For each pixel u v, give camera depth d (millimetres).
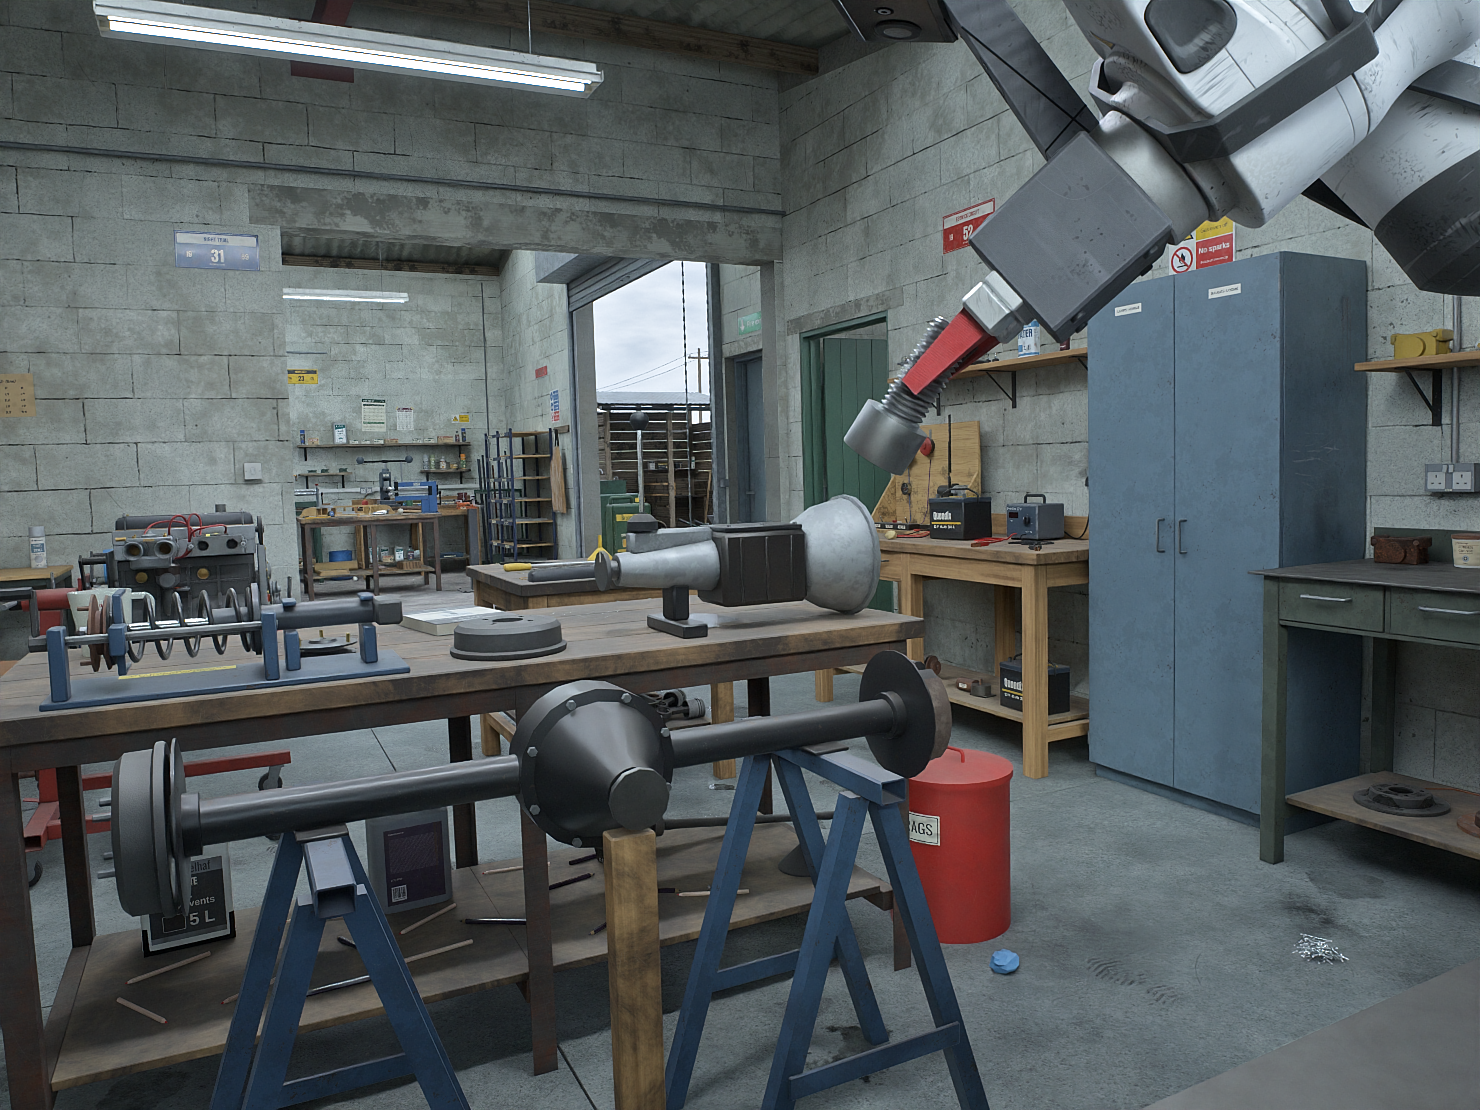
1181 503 3475
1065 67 4416
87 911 2335
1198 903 2774
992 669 5100
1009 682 4235
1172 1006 2252
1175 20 325
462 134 5781
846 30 5934
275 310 5399
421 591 11249
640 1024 1526
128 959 2186
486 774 1563
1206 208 378
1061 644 4660
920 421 433
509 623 2078
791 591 2360
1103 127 382
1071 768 4051
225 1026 1906
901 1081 2012
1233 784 3350
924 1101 1945
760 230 6652
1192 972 2399
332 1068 2107
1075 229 374
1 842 1635
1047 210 377
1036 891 2895
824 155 6205
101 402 5063
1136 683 3697
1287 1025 2154
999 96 4799
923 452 5253
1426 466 3128
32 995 1664
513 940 2246
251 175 5310
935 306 5333
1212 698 3406
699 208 6456
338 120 5485
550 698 1640
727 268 7780
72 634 4988
